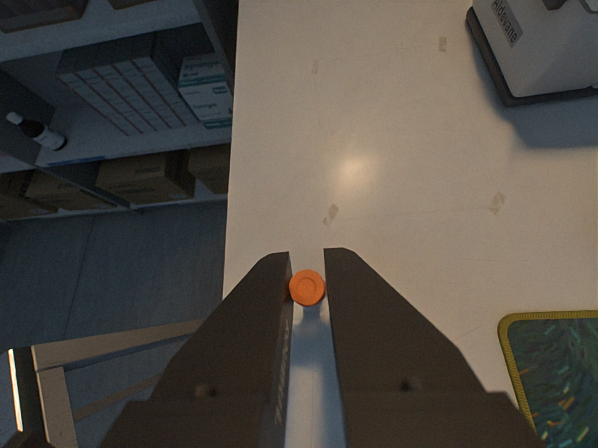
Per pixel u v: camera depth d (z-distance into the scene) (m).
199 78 0.621
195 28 0.676
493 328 0.154
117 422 0.051
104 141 0.821
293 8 0.286
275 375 0.065
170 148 0.783
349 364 0.063
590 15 0.136
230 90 0.633
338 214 0.194
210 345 0.074
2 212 1.230
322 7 0.279
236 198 0.213
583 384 0.137
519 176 0.183
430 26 0.245
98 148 0.814
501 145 0.193
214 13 0.454
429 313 0.162
